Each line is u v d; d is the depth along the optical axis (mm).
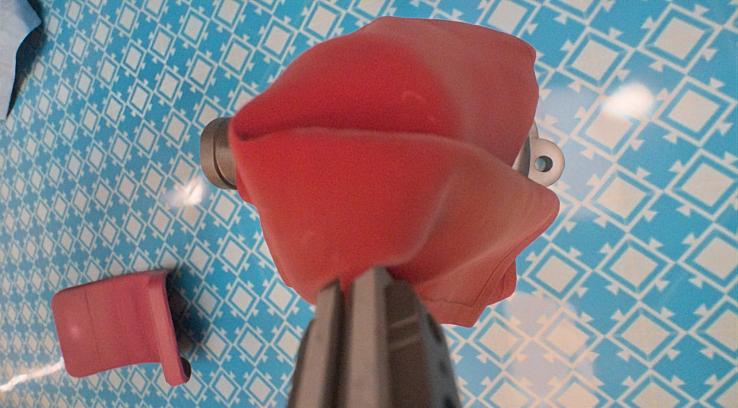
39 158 299
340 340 58
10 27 257
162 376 258
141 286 241
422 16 173
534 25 155
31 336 324
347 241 60
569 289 157
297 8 197
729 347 137
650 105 142
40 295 312
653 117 142
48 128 291
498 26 161
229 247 226
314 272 65
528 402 166
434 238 77
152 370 261
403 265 79
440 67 79
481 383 173
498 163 78
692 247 139
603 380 154
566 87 152
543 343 162
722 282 136
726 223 135
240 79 214
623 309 150
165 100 238
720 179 135
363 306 59
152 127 244
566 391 160
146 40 242
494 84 95
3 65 276
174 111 236
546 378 162
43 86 290
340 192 62
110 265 271
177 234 242
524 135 107
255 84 210
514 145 105
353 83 72
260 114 69
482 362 173
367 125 72
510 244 124
